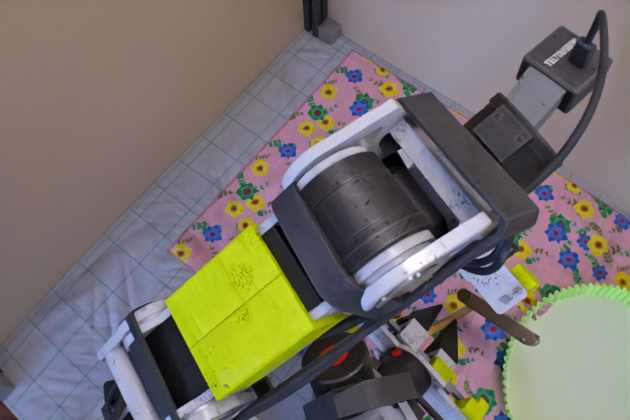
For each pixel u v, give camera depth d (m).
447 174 0.243
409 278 0.219
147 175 0.717
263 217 0.719
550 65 0.296
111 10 0.485
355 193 0.225
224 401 0.278
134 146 0.652
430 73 0.764
